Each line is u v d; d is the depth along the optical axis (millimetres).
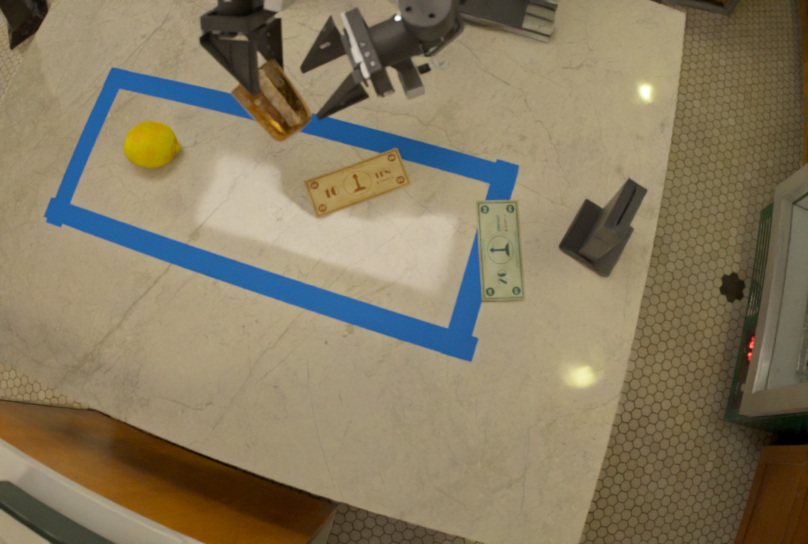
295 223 1029
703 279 1756
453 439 955
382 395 969
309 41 1105
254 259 1016
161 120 1072
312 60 854
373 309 999
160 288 1004
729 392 1682
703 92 1893
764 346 1453
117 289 1004
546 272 1013
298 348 985
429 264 1015
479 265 1014
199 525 891
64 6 1137
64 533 663
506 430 958
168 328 990
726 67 1917
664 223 1793
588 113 1075
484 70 1092
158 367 976
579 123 1071
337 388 971
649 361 1704
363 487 938
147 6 1129
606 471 1637
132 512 769
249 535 945
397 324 993
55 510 731
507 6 1071
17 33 1913
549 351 985
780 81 1912
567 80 1089
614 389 971
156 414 959
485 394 970
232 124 1069
